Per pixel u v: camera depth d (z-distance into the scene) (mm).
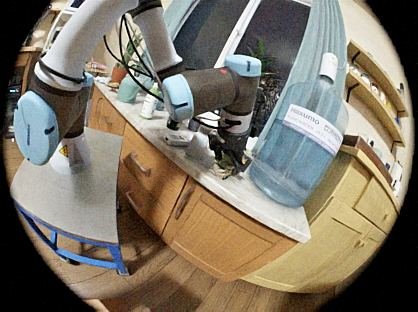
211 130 382
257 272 337
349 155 249
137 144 490
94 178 210
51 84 51
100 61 1065
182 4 805
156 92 484
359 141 213
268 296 256
